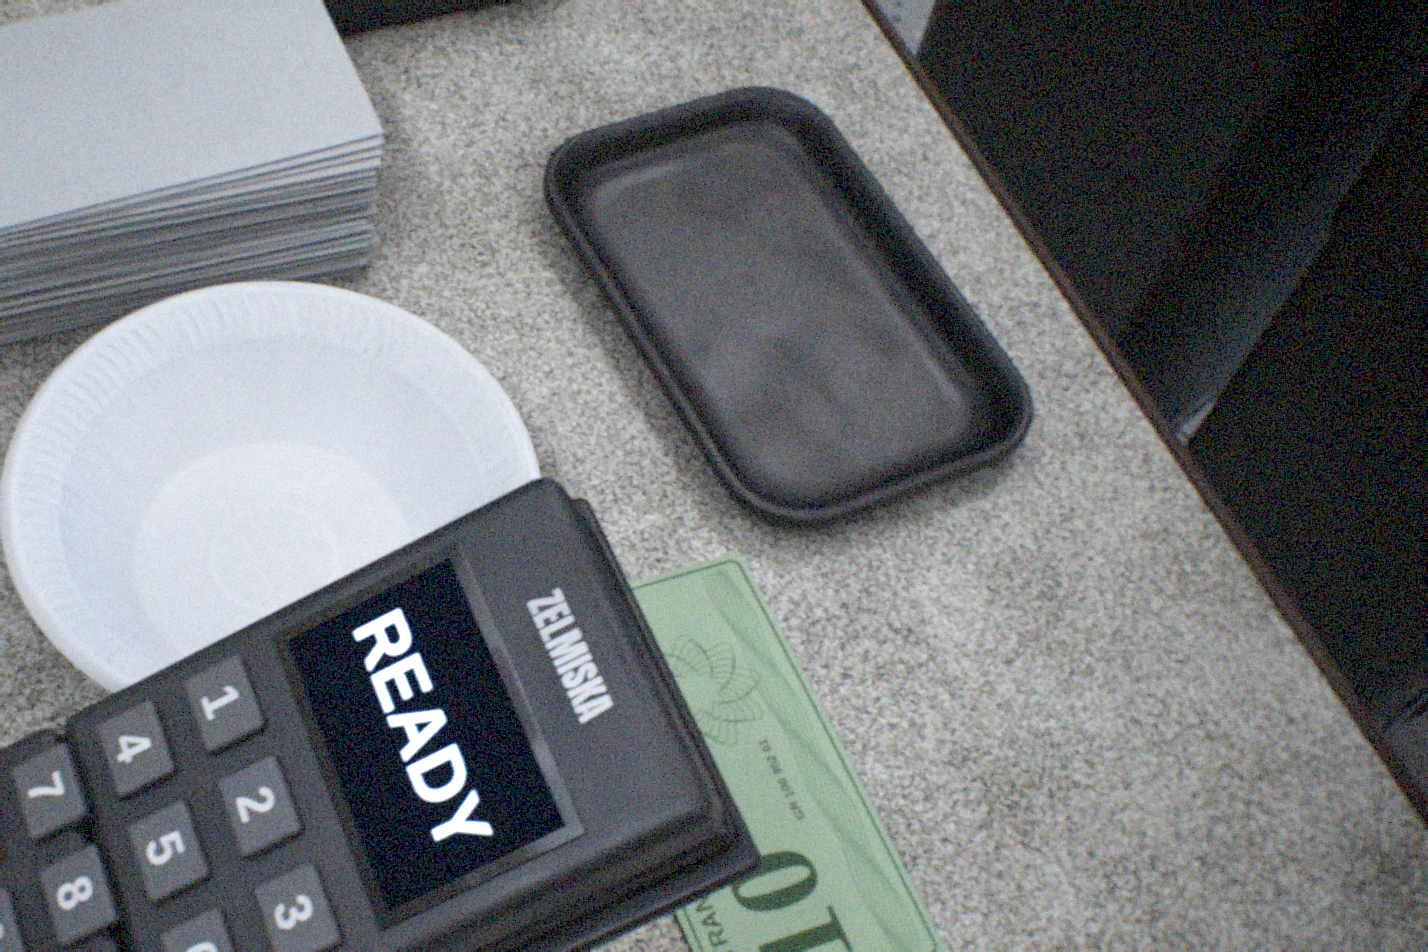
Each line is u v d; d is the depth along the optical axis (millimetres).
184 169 550
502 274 610
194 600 536
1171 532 572
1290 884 512
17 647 525
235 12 587
